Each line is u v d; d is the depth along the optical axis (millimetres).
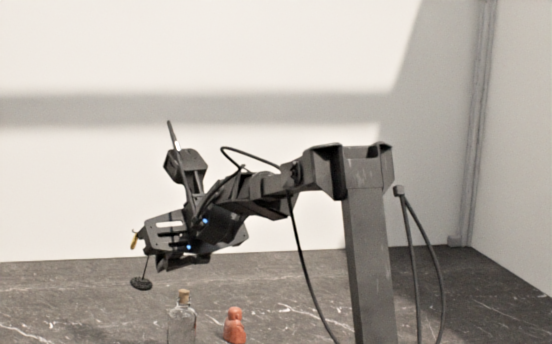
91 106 2660
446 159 2917
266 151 2790
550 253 2699
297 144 2807
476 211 2937
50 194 2674
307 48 2768
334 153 1746
